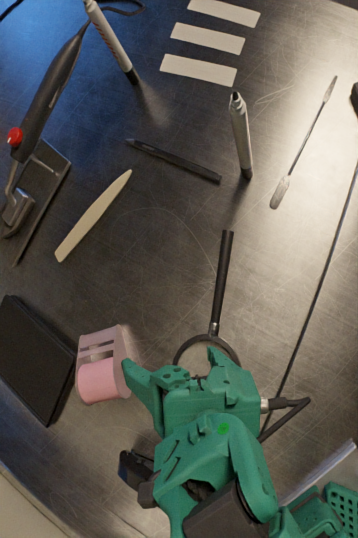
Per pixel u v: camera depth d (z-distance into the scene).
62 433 0.431
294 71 0.399
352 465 0.325
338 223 0.369
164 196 0.426
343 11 0.389
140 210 0.433
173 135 0.432
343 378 0.351
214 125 0.419
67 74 0.392
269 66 0.408
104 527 0.368
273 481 0.358
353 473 0.324
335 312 0.361
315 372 0.360
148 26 0.462
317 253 0.373
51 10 0.521
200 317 0.400
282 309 0.377
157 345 0.409
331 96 0.384
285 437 0.361
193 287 0.405
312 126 0.383
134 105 0.452
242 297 0.390
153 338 0.411
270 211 0.391
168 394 0.206
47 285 0.458
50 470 0.415
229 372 0.227
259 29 0.417
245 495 0.136
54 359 0.425
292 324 0.372
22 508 0.353
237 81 0.417
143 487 0.176
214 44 0.431
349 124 0.376
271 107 0.403
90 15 0.325
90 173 0.458
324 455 0.347
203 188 0.414
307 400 0.233
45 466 0.416
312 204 0.379
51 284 0.456
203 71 0.430
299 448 0.355
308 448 0.352
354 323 0.354
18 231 0.472
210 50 0.432
